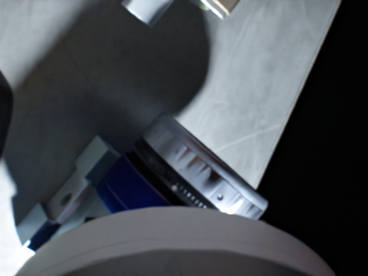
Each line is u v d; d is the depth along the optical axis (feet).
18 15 0.664
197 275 0.257
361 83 4.936
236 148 0.838
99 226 0.425
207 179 0.613
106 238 0.401
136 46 0.732
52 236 0.675
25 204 0.735
